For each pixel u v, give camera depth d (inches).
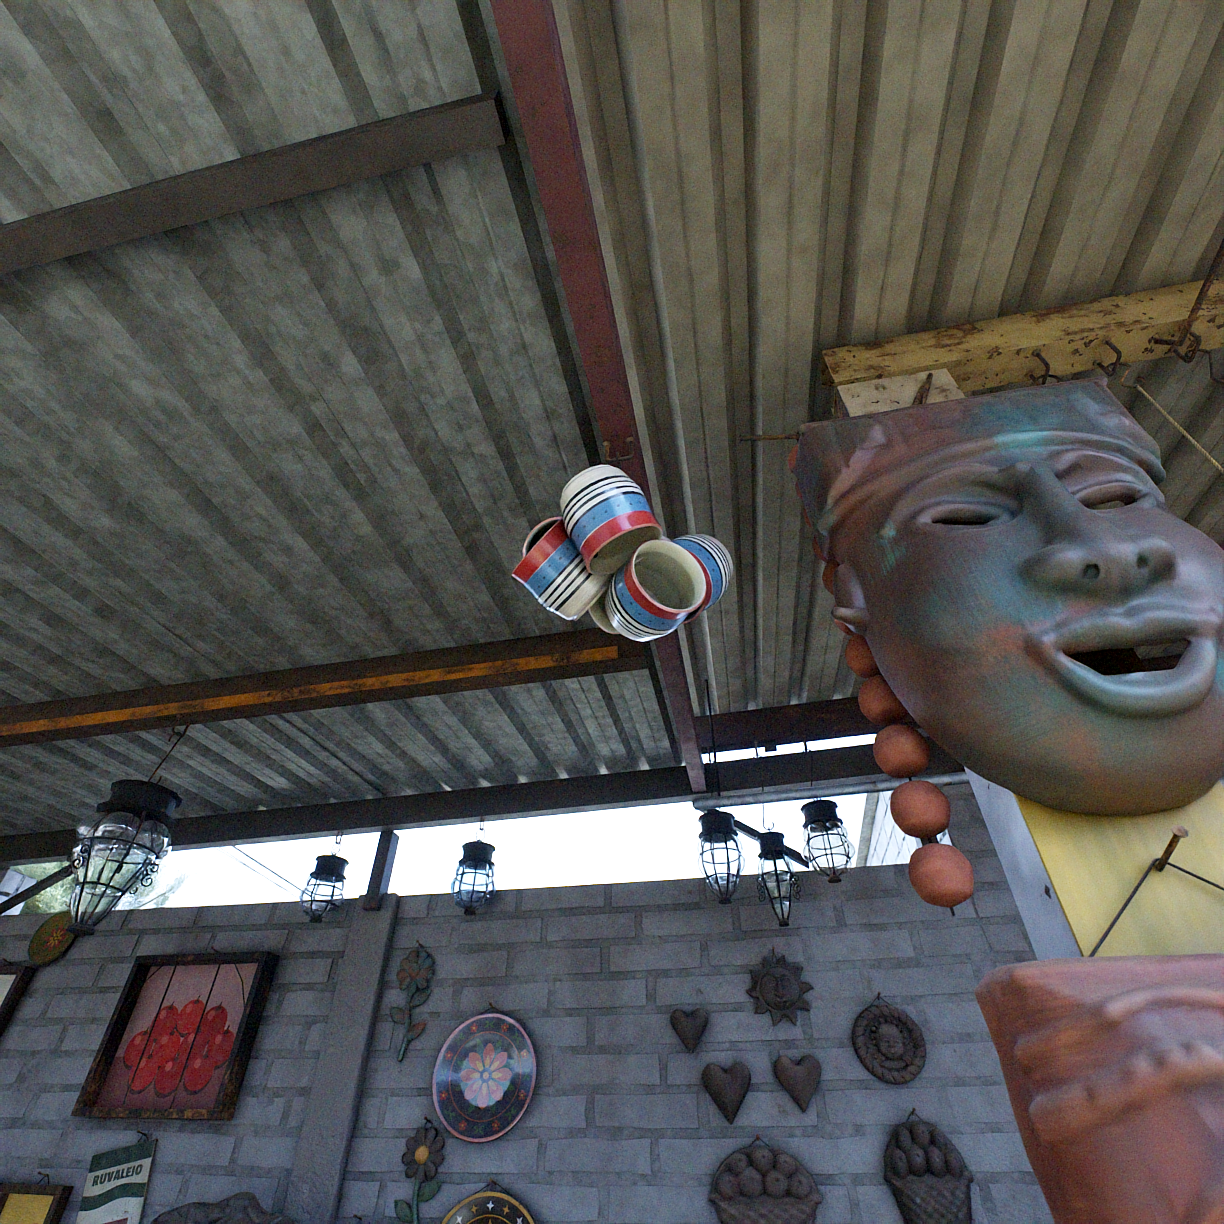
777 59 29.90
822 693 84.68
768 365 43.35
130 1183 71.00
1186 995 14.79
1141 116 32.43
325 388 39.32
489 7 26.24
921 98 31.46
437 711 73.41
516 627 61.45
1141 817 20.71
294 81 27.18
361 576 55.40
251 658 63.53
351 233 32.22
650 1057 70.02
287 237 32.26
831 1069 66.26
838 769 82.93
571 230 28.47
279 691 62.98
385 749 81.22
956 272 38.68
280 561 51.95
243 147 29.26
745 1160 61.70
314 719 75.89
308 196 31.70
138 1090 77.03
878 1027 66.89
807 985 71.16
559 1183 64.60
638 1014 73.05
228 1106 73.45
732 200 35.77
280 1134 71.94
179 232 32.32
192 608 56.65
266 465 45.24
